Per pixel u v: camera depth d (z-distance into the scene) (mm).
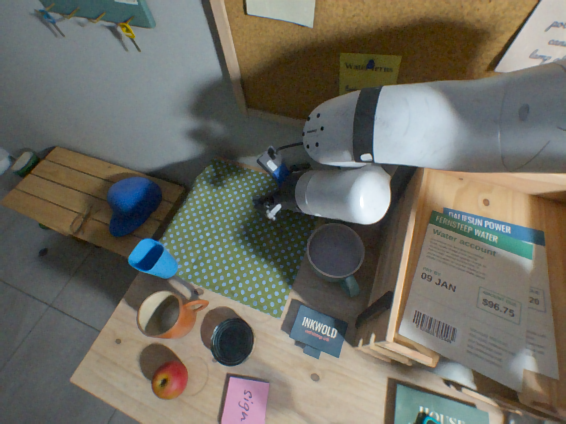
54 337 1281
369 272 602
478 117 215
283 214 686
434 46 359
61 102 918
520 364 337
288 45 433
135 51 587
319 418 481
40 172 1199
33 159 1362
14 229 1593
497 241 416
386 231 577
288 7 382
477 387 407
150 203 1028
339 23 378
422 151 245
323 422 478
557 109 177
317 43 413
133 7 479
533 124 188
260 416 480
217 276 618
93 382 531
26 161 1404
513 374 333
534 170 210
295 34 414
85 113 921
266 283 602
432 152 244
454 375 486
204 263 635
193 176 1026
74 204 1101
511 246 411
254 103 569
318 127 312
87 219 1033
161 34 522
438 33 345
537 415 372
